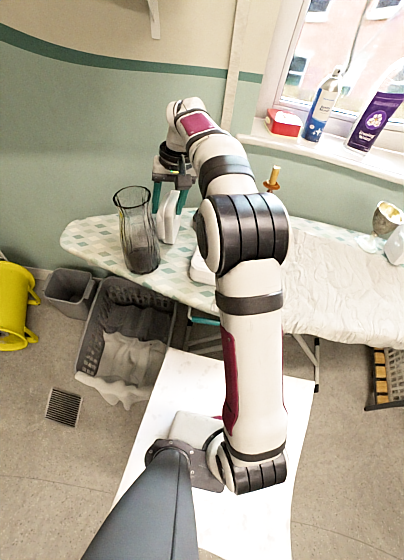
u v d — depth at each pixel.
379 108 0.549
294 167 0.727
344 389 1.344
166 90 0.560
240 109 0.589
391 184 0.686
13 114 0.644
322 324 0.563
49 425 1.134
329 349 1.475
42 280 1.590
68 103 0.602
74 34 0.488
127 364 1.357
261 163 0.738
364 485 1.073
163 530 0.081
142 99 0.586
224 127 0.632
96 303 1.259
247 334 0.219
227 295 0.220
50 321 1.449
